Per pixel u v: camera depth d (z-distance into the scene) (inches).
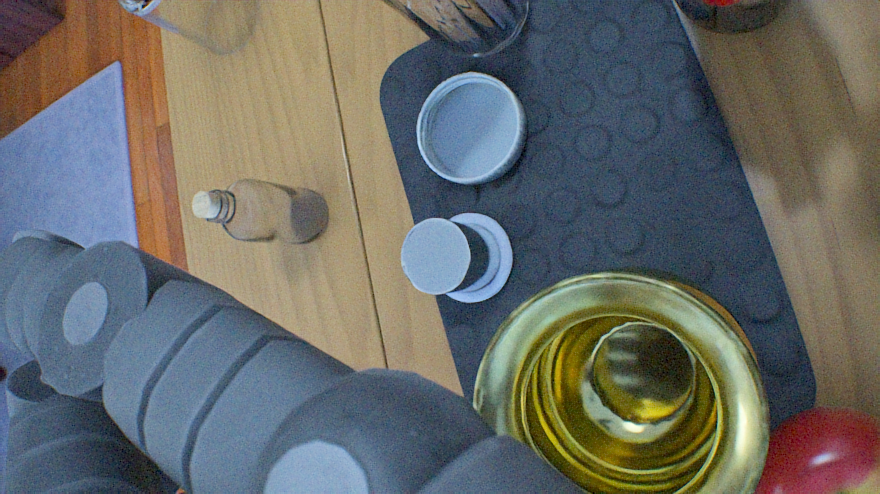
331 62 16.53
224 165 18.15
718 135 11.87
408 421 2.39
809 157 11.19
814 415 9.58
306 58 16.89
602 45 13.01
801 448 9.12
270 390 2.65
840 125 10.92
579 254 13.11
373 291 15.72
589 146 13.08
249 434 2.55
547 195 13.48
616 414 12.45
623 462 11.89
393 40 15.61
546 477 2.33
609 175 12.87
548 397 12.51
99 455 3.41
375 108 15.77
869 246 10.63
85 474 3.18
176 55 19.42
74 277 3.42
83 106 68.84
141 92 64.26
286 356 2.78
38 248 3.90
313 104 16.70
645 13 12.59
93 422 3.73
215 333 2.92
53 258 3.77
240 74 18.02
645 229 12.49
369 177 15.77
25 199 74.14
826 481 8.77
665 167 12.34
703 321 8.02
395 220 15.38
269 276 17.18
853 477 8.61
